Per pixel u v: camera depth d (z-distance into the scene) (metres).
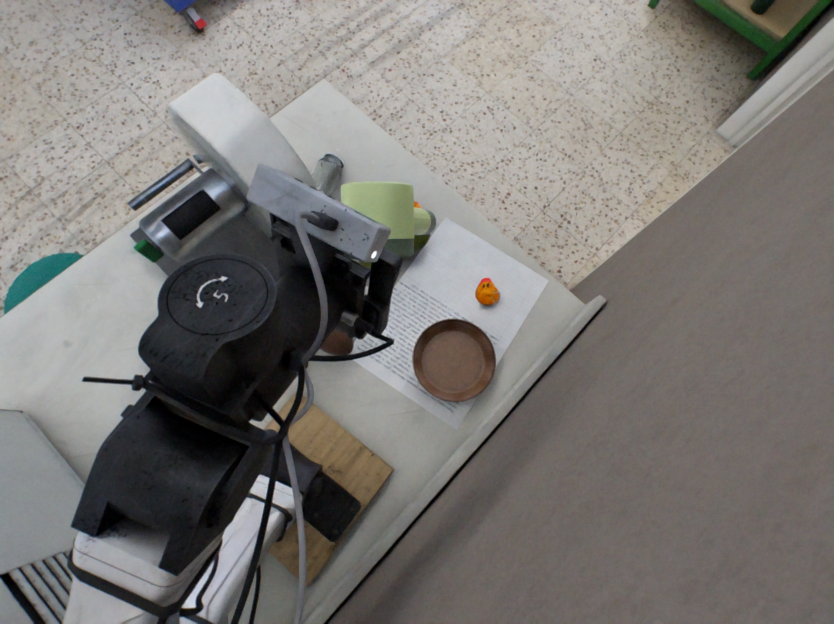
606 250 1.838
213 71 1.974
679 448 0.215
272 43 2.036
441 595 0.325
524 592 0.230
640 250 0.922
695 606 0.138
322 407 0.721
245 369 0.233
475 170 1.910
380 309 0.342
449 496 0.578
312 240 0.271
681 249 0.582
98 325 0.737
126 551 0.228
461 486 0.565
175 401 0.225
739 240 0.400
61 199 1.760
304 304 0.299
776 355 0.208
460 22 2.137
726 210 0.541
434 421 0.726
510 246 0.823
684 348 0.309
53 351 0.721
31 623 0.432
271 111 1.933
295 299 0.298
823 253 0.249
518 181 1.907
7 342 0.721
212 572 0.381
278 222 0.313
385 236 0.269
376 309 0.349
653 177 1.953
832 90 0.576
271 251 0.773
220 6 2.079
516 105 2.019
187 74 1.962
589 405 0.386
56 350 0.722
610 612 0.167
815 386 0.170
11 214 1.731
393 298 0.780
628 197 1.916
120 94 1.913
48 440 0.673
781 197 0.396
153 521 0.225
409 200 0.384
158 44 1.998
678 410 0.246
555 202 1.888
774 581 0.123
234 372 0.229
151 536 0.244
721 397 0.220
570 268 1.806
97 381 0.207
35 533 0.519
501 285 0.799
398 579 0.463
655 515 0.190
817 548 0.120
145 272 0.768
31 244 1.701
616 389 0.360
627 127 2.020
